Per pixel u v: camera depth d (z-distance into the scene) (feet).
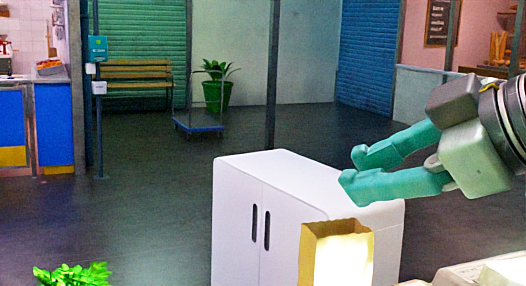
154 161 17.669
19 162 15.429
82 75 15.756
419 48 26.179
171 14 26.309
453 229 12.699
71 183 15.181
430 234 12.361
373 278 6.313
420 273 10.445
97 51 14.624
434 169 1.229
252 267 7.229
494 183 1.166
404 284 3.496
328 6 29.785
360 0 28.432
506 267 3.270
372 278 6.302
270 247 6.800
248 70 28.693
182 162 17.656
